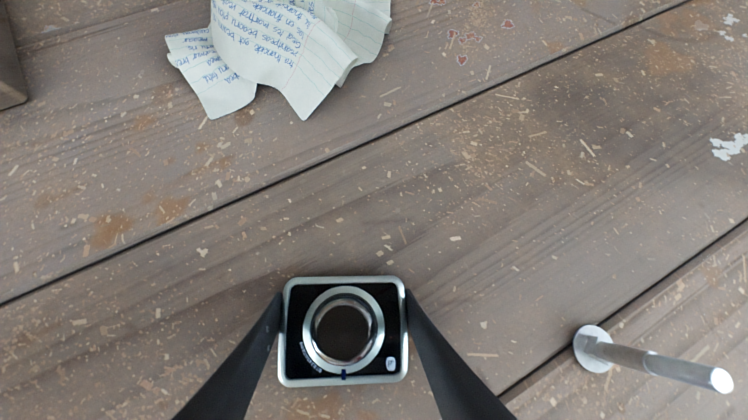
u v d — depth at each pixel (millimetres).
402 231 181
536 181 198
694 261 191
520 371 162
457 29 232
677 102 227
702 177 209
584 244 187
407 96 210
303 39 179
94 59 200
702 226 197
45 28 205
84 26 210
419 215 185
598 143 211
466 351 163
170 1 223
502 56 228
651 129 218
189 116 193
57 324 153
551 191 197
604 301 177
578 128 213
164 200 175
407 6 236
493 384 159
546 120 213
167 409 145
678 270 189
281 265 170
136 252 166
